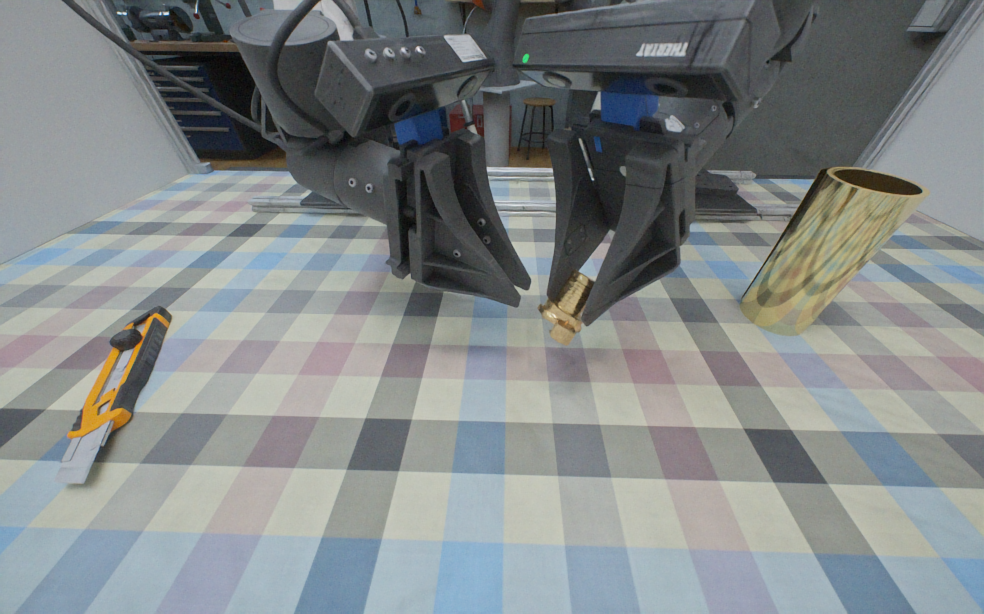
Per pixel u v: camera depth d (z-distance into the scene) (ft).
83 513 0.671
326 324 1.087
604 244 1.483
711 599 0.577
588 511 0.679
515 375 0.936
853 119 3.082
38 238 1.443
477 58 0.673
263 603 0.570
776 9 0.498
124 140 1.758
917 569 0.610
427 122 0.662
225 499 0.692
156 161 1.920
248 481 0.719
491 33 4.687
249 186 1.967
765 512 0.679
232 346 1.013
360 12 9.117
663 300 1.190
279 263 1.355
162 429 0.808
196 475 0.728
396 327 1.079
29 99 1.408
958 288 1.253
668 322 1.104
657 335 1.058
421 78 0.527
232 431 0.805
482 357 0.985
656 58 0.416
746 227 1.612
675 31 0.398
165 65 8.376
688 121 0.630
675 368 0.958
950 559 0.621
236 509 0.678
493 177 2.041
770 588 0.588
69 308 1.140
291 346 1.014
